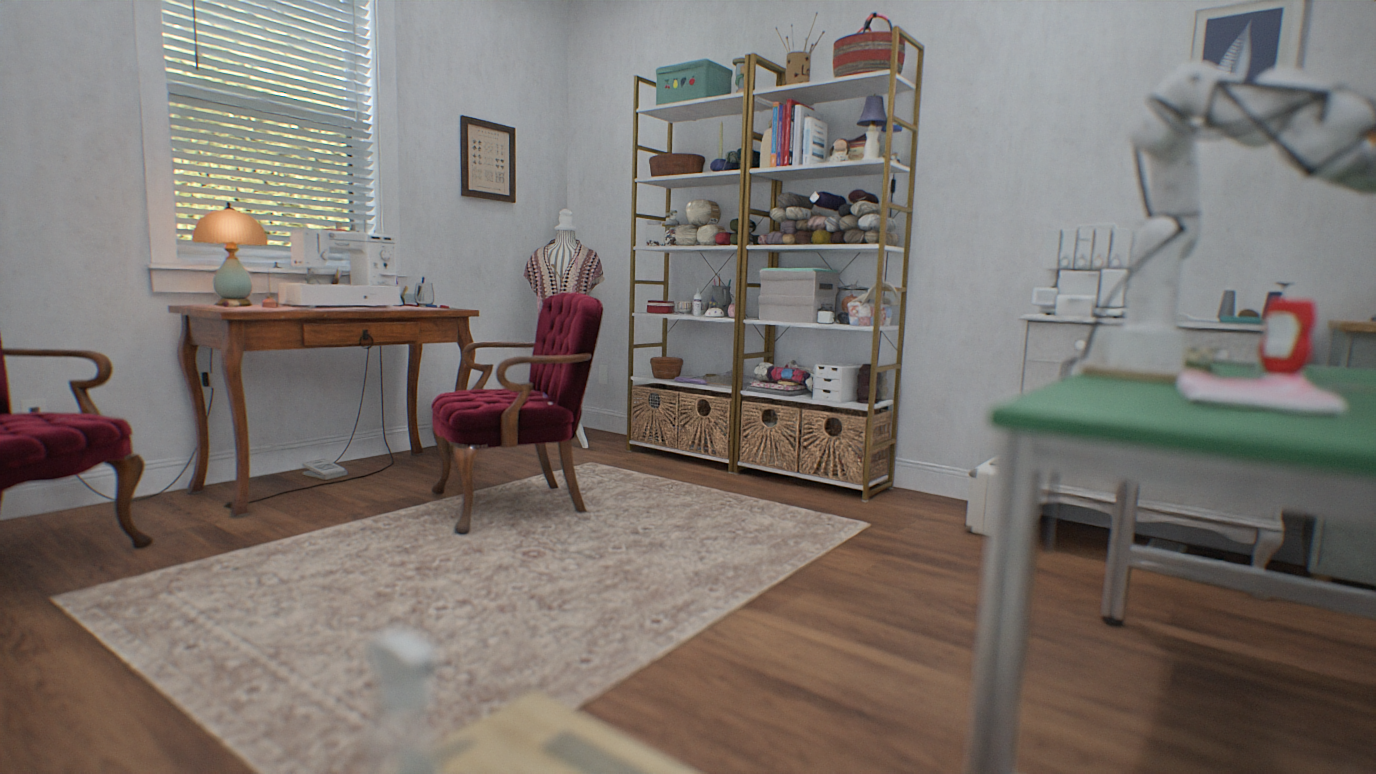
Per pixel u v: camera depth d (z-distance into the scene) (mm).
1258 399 1016
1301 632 2048
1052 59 2915
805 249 3324
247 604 2002
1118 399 1081
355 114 3496
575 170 4524
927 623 2030
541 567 2326
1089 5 2823
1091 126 2856
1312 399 1022
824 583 2285
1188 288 2717
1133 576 2424
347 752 1393
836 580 2312
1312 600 1790
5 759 1352
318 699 1564
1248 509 2276
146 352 2924
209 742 1420
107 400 2840
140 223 2863
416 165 3758
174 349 2999
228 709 1519
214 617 1921
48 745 1396
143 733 1441
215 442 3157
